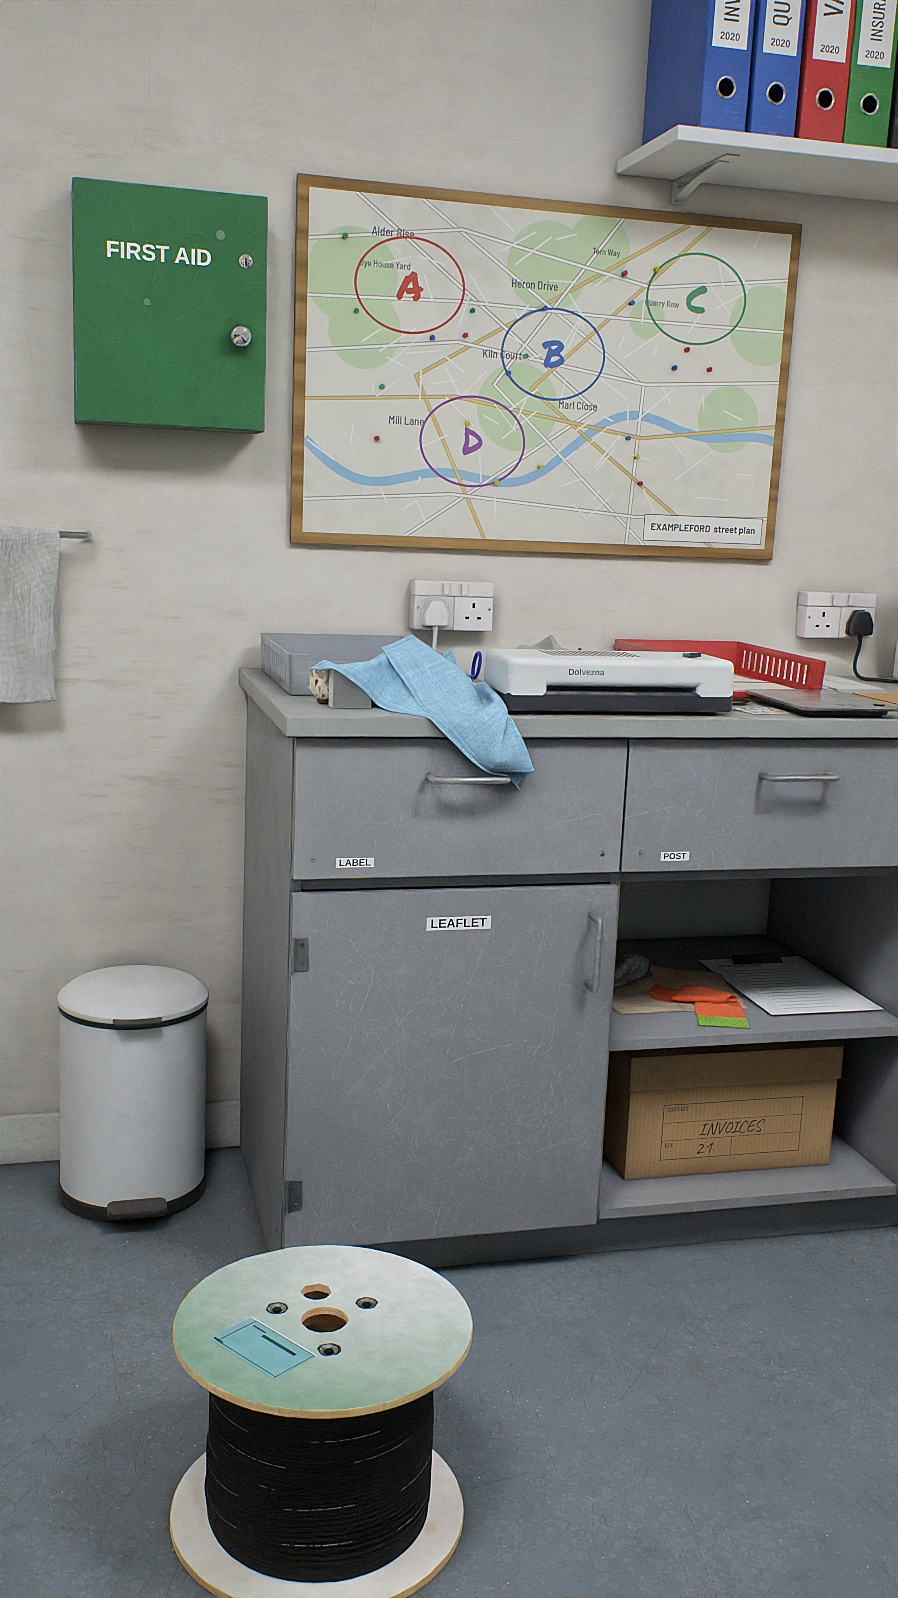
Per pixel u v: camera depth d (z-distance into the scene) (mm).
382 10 2431
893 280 2752
